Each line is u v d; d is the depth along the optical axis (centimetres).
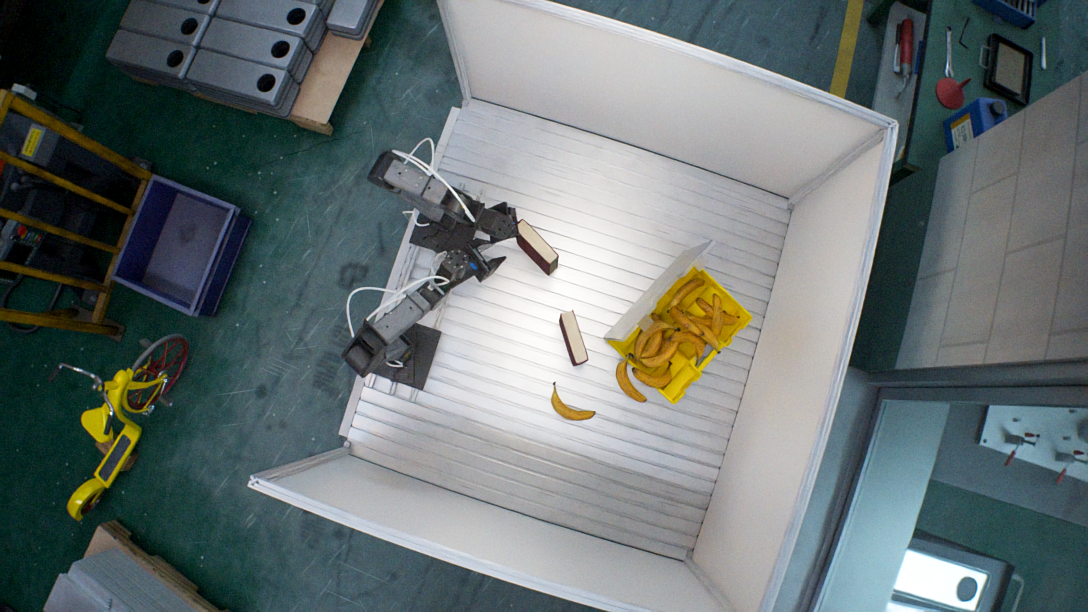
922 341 156.2
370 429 205.8
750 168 202.5
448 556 133.1
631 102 185.3
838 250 162.2
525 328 209.7
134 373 247.3
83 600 223.9
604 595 134.0
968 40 215.2
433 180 169.8
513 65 184.9
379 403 206.8
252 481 134.3
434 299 177.2
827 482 181.8
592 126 211.8
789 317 185.8
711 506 200.4
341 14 277.2
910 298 169.6
